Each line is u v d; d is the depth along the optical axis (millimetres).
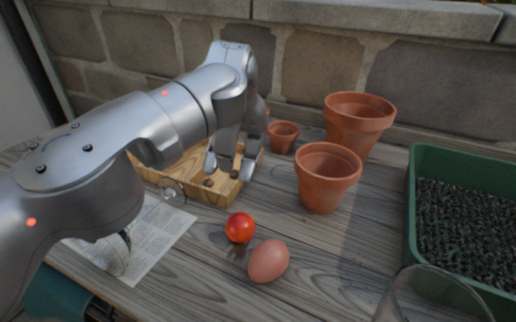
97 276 426
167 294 405
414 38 644
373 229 517
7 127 1274
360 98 706
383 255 469
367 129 588
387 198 590
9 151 709
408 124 754
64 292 522
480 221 534
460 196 576
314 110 832
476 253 460
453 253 465
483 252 471
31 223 156
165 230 504
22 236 152
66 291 522
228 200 544
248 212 547
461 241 479
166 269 439
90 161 161
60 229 171
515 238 498
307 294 410
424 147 613
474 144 682
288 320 378
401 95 714
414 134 732
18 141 1331
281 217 538
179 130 209
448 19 577
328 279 430
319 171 582
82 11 1074
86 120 182
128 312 388
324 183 465
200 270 439
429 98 688
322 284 423
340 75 758
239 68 254
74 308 506
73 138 168
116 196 178
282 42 790
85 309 498
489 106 644
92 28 1102
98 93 1316
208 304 394
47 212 158
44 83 1290
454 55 620
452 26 580
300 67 800
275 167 675
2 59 1187
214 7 796
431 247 481
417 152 620
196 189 557
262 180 632
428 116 715
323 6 669
